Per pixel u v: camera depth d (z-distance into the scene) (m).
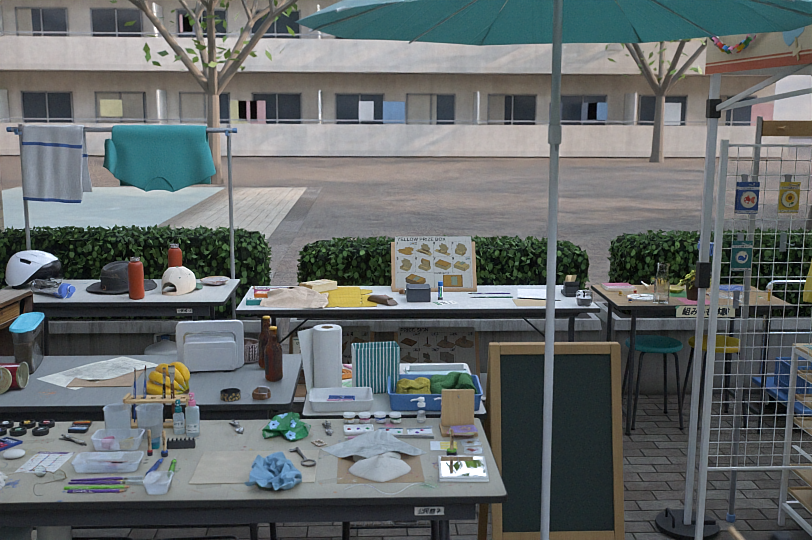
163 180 4.845
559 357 3.179
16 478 2.395
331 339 3.069
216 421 2.839
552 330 2.533
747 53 3.010
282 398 2.940
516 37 3.021
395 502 2.291
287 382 3.112
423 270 4.919
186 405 2.764
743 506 3.885
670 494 4.002
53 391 3.001
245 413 2.917
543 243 5.406
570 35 2.992
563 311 4.495
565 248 5.335
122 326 5.183
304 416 2.899
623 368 5.368
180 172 4.842
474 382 3.136
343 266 5.233
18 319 3.298
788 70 2.787
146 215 14.328
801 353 3.512
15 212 14.642
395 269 4.914
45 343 4.941
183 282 4.566
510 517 3.134
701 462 3.243
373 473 2.398
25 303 4.082
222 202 16.382
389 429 2.772
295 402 4.610
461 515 2.337
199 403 2.886
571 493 3.149
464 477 2.390
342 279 5.253
